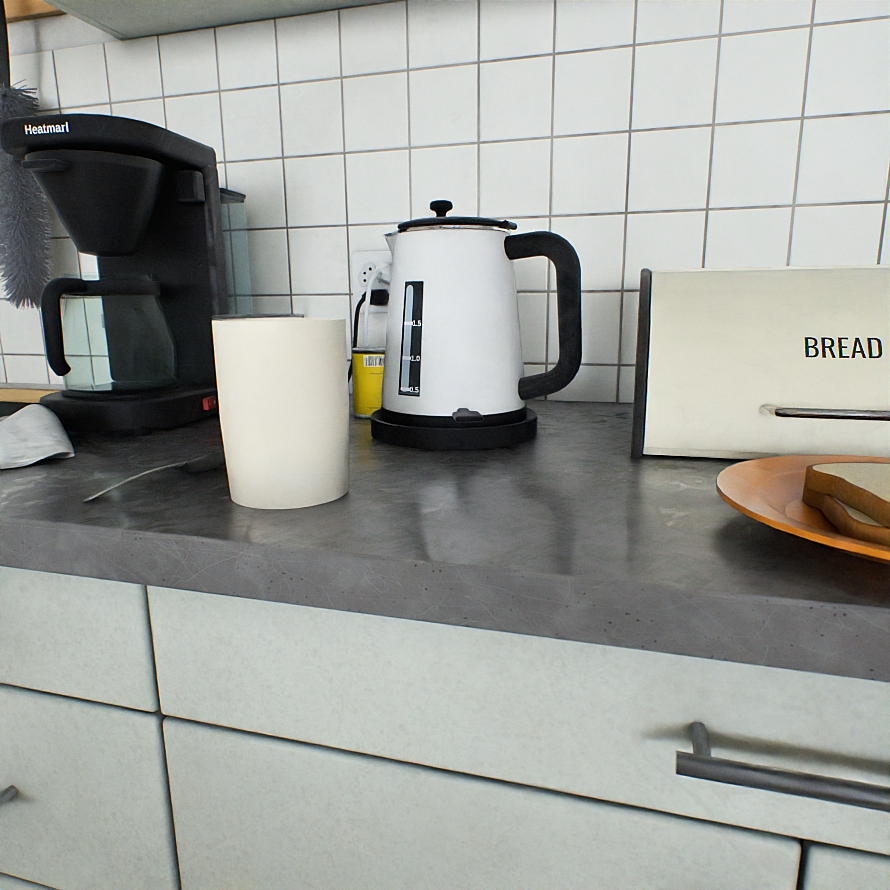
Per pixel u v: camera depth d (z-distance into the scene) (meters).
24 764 0.557
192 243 0.807
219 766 0.495
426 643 0.422
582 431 0.721
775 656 0.323
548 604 0.350
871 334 0.560
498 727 0.421
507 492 0.495
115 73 1.023
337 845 0.479
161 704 0.499
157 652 0.488
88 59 1.031
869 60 0.756
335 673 0.447
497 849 0.440
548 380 0.651
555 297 0.909
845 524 0.375
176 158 0.735
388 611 0.379
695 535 0.402
